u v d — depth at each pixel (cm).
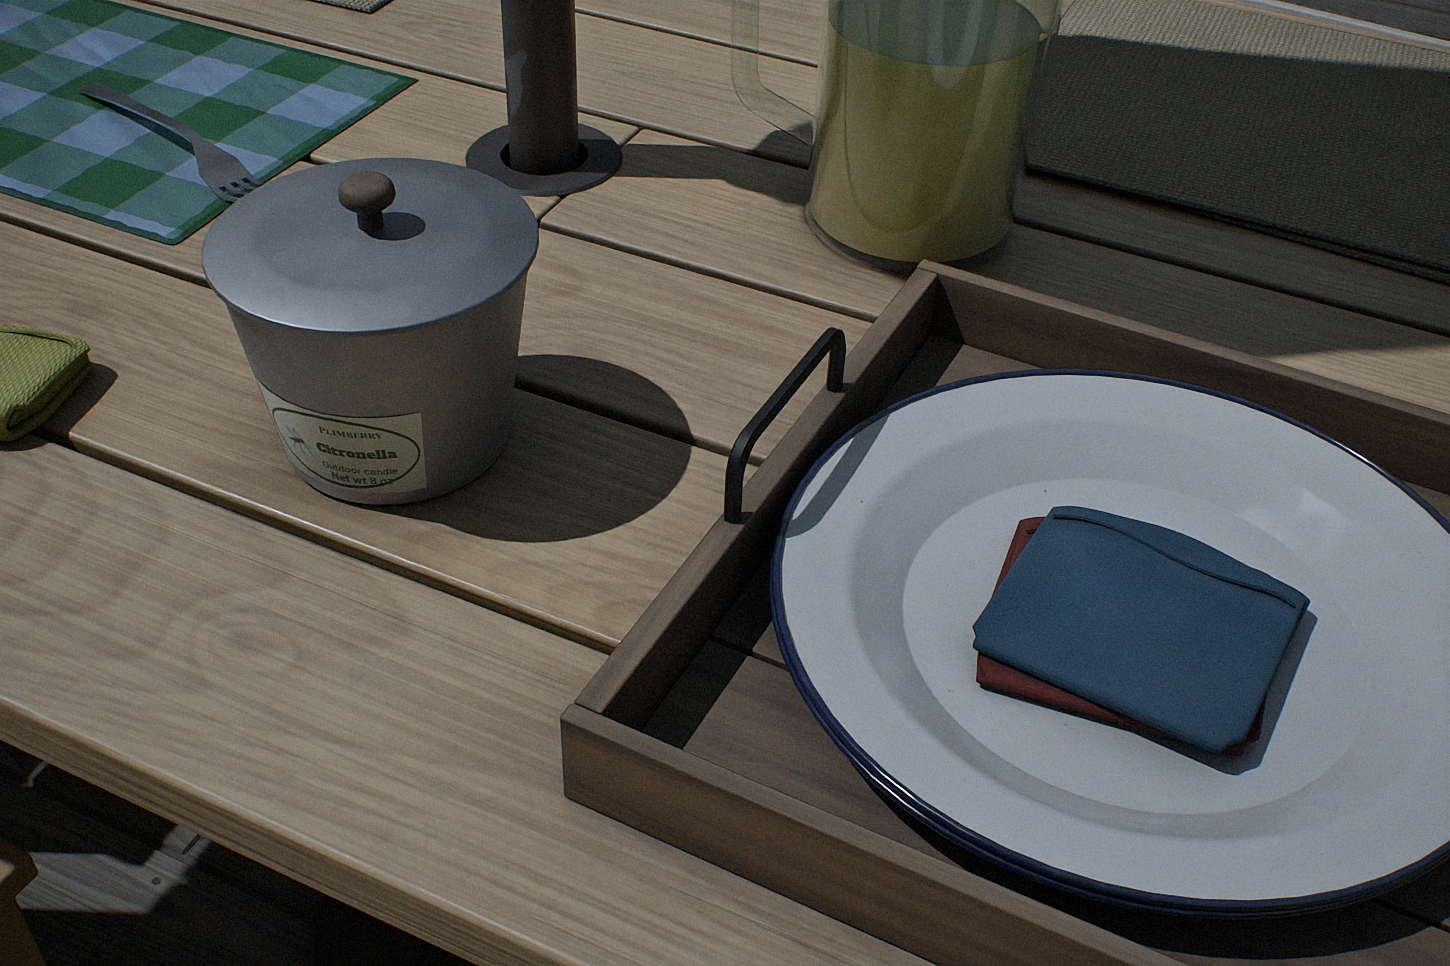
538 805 49.1
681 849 48.0
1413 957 44.9
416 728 51.4
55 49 90.7
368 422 56.1
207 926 129.0
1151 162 83.0
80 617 54.8
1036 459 60.5
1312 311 73.3
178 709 51.7
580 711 47.0
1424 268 76.2
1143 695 49.7
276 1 97.2
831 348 59.0
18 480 60.5
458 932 46.7
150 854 134.3
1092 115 87.1
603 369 67.6
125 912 129.7
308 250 55.4
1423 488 61.9
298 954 127.2
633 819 48.2
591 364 67.8
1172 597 53.5
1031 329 66.7
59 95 86.0
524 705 52.4
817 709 48.7
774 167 82.3
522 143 80.0
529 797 49.4
